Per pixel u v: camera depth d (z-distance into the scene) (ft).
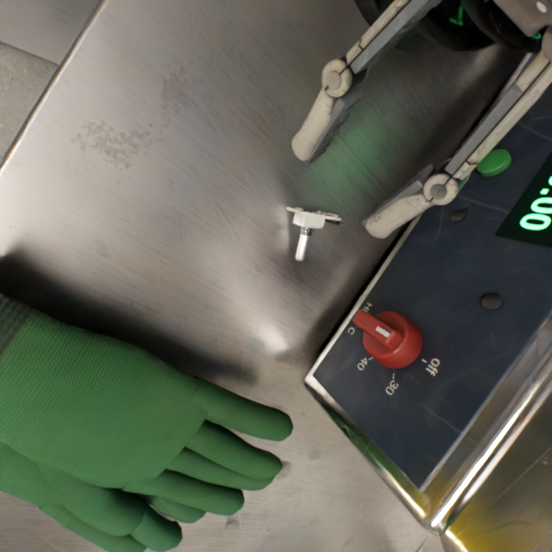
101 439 0.474
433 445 0.453
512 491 0.374
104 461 0.493
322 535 1.077
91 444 0.469
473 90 0.706
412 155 0.695
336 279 0.721
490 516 0.378
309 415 0.838
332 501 1.030
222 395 0.573
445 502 0.419
